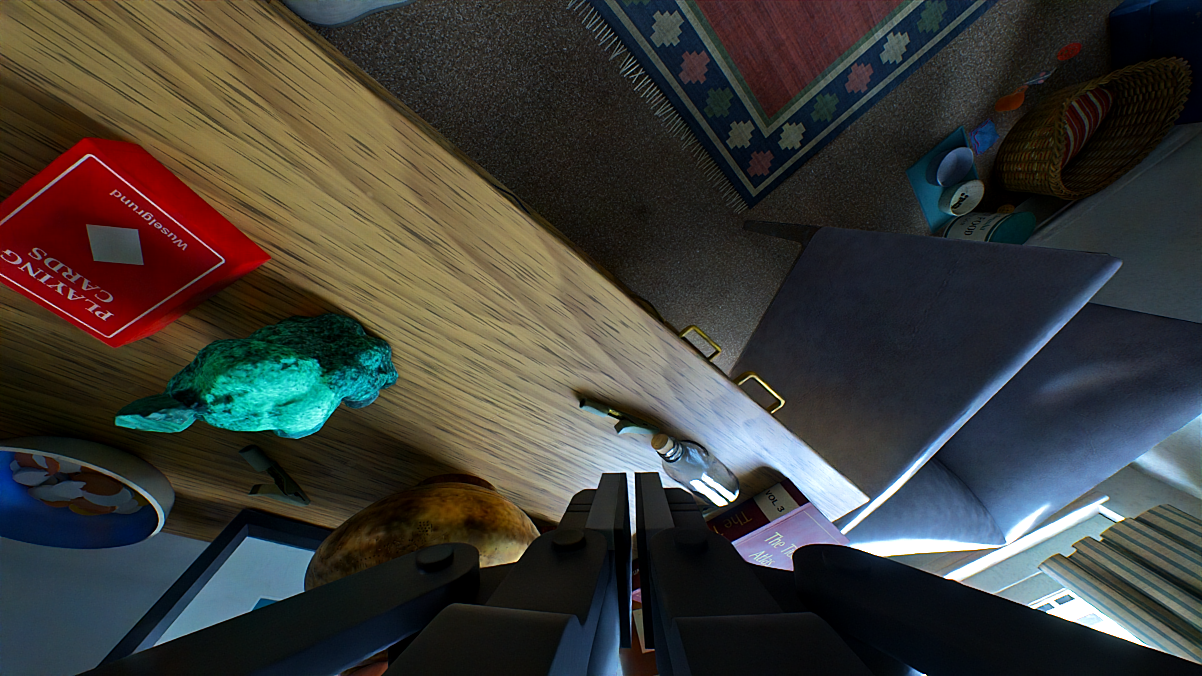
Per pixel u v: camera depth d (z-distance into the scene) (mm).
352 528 176
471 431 234
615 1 670
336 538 175
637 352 221
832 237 659
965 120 909
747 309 1126
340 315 169
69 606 202
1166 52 805
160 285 140
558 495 286
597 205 882
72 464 182
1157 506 874
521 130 768
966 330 426
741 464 304
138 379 178
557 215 879
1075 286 346
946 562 1163
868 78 814
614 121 788
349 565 165
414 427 224
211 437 204
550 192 848
